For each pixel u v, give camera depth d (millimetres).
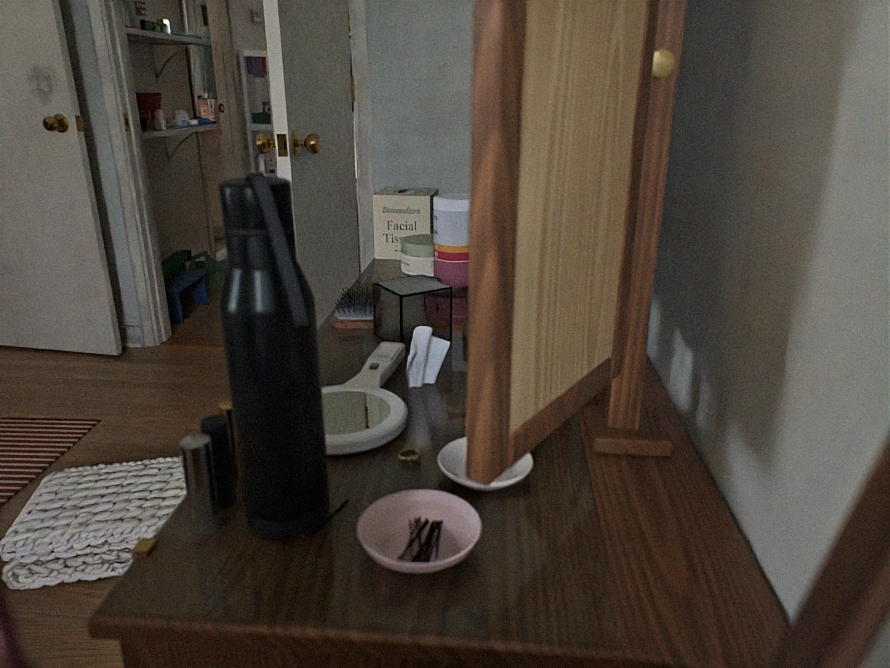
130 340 2956
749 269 545
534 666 430
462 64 2471
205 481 504
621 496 583
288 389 480
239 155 4698
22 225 2711
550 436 682
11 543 1499
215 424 525
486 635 436
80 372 2690
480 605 461
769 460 494
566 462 635
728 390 585
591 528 541
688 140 742
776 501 480
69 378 2636
